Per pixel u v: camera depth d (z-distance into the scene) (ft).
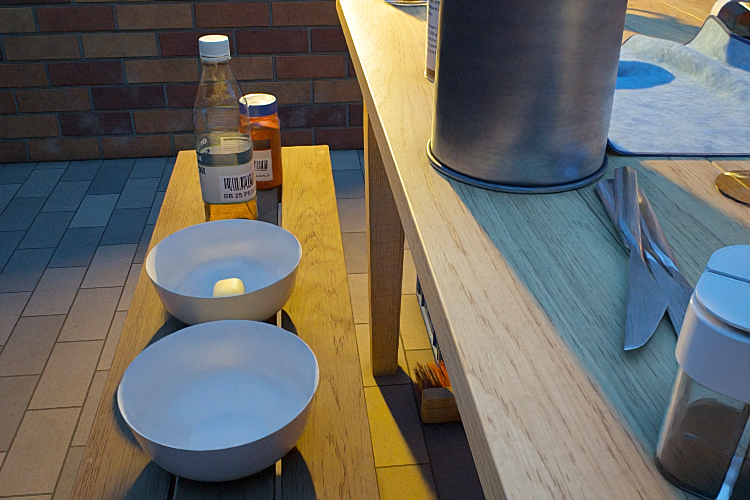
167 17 7.121
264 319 2.552
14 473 3.982
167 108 7.601
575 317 1.253
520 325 1.232
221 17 7.183
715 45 2.643
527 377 1.115
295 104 7.744
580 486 0.928
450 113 1.701
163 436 2.104
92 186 7.208
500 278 1.361
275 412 2.217
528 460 0.967
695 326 0.829
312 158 4.021
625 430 1.016
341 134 7.957
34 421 4.337
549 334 1.211
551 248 1.461
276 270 2.843
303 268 3.012
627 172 1.670
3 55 7.132
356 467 2.073
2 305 5.394
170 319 2.691
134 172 7.509
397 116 2.128
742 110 2.180
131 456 2.100
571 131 1.628
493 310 1.270
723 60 2.617
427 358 4.897
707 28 2.749
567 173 1.681
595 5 1.501
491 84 1.590
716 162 1.853
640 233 1.447
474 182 1.704
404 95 2.298
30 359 4.846
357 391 2.355
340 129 7.928
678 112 2.164
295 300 2.807
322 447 2.139
